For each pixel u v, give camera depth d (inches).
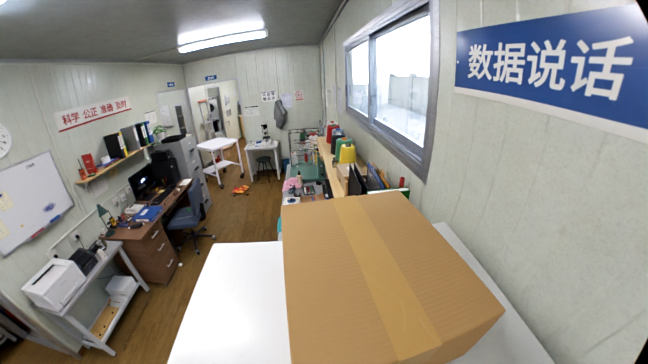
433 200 25.61
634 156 4.64
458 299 7.76
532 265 10.80
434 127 23.76
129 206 84.92
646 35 3.28
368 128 51.60
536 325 9.48
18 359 32.96
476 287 8.09
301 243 12.14
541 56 8.66
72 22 29.29
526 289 11.04
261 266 16.98
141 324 61.01
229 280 15.55
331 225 13.50
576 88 6.98
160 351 53.07
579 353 6.08
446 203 22.72
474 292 7.88
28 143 37.75
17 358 33.07
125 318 61.66
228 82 256.71
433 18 19.03
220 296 14.10
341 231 12.92
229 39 90.46
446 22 17.28
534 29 8.51
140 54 81.13
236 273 16.24
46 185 44.14
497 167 14.63
